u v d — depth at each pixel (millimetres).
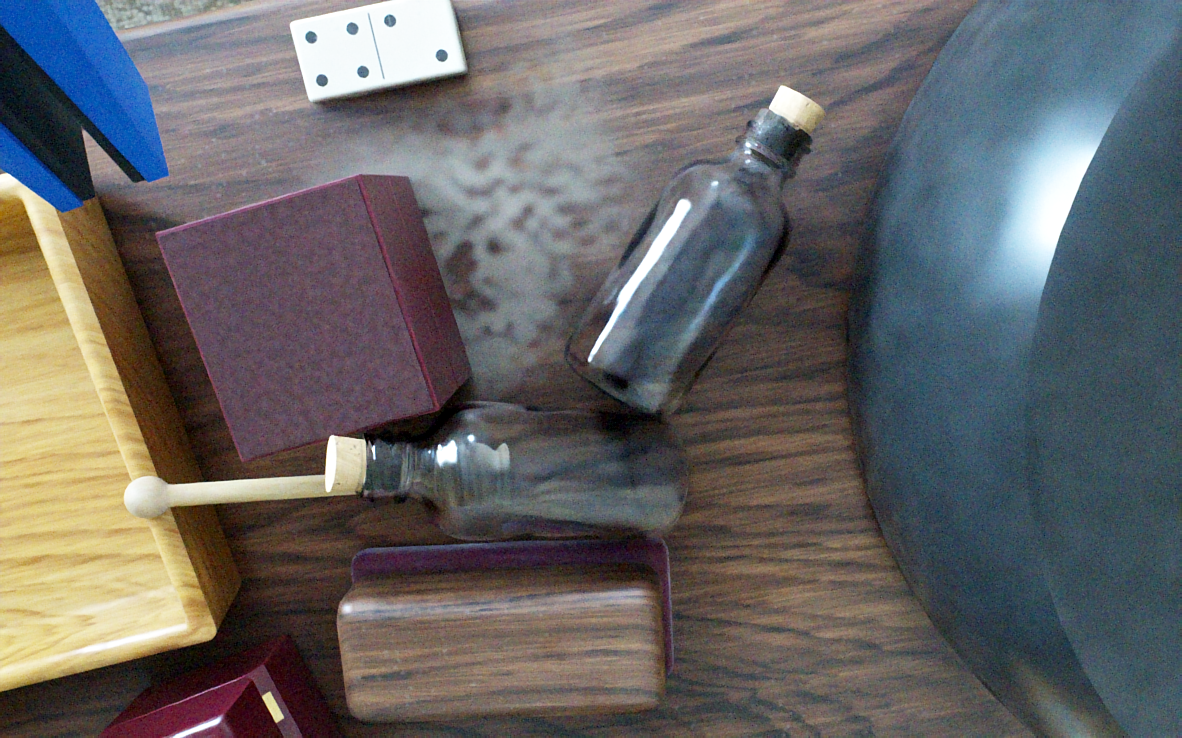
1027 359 220
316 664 334
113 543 318
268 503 322
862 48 290
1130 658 232
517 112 295
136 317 304
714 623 328
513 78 294
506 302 306
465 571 304
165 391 309
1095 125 211
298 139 298
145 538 317
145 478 277
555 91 294
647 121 295
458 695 291
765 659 330
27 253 299
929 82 277
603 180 299
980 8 270
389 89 291
